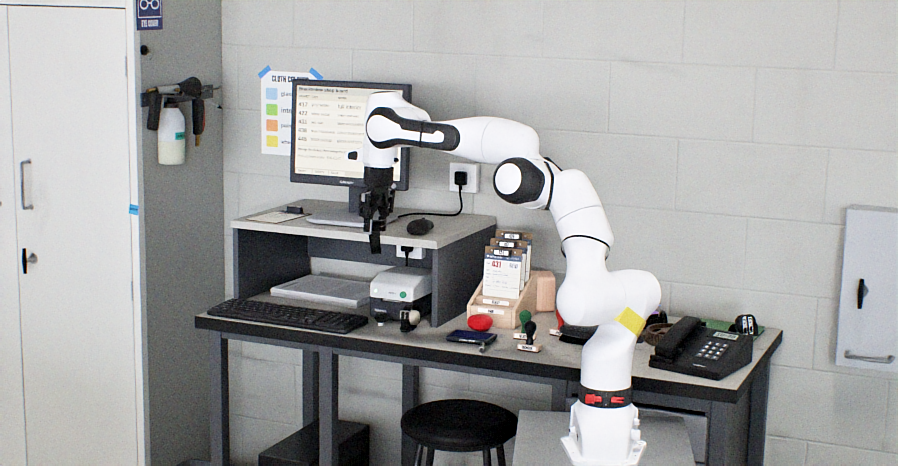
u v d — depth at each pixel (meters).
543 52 3.845
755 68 3.614
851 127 3.537
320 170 3.815
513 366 3.358
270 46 4.201
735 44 3.623
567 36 3.809
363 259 4.159
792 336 3.692
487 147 3.086
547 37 3.833
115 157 3.943
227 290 4.416
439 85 3.992
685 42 3.676
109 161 3.954
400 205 4.109
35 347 4.187
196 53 4.142
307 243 4.230
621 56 3.756
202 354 4.328
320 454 3.668
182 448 4.270
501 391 4.076
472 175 3.956
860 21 3.484
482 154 3.106
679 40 3.683
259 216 3.882
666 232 3.787
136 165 3.918
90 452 4.168
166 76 4.010
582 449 2.871
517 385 4.051
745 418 3.657
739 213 3.694
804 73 3.563
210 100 4.237
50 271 4.112
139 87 3.894
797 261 3.653
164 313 4.112
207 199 4.273
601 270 2.876
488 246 3.725
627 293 2.884
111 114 3.923
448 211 4.048
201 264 4.275
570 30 3.802
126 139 3.916
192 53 4.123
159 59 3.970
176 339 4.185
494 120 3.105
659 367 3.289
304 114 3.813
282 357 4.372
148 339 4.048
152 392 4.092
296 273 4.183
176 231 4.132
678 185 3.750
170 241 4.107
